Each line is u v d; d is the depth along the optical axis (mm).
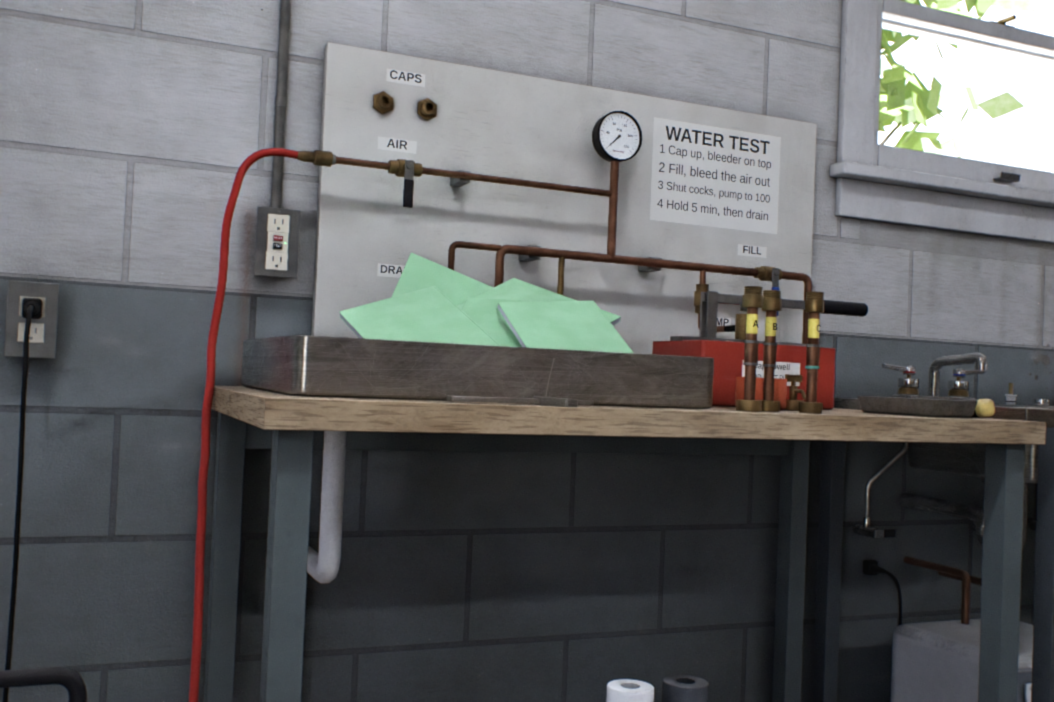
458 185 1839
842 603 2220
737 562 2115
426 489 1856
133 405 1663
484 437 1837
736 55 2122
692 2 2081
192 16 1702
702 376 1488
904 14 2343
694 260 2046
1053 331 2472
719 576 2098
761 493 2140
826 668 2136
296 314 1766
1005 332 2411
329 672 1785
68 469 1625
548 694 1947
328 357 1276
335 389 1279
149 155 1675
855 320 2238
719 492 2099
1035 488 2448
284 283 1759
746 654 2123
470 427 1242
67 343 1626
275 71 1755
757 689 2133
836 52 2222
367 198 1787
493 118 1880
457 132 1852
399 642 1834
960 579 2255
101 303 1645
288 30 1748
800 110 2184
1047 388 2463
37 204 1610
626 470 2015
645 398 1451
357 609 1805
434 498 1861
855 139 2220
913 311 2302
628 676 2015
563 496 1962
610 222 1905
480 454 1897
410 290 1708
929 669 2006
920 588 2306
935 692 1989
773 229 2120
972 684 1909
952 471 1927
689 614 2070
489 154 1876
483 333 1585
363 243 1784
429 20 1863
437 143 1838
